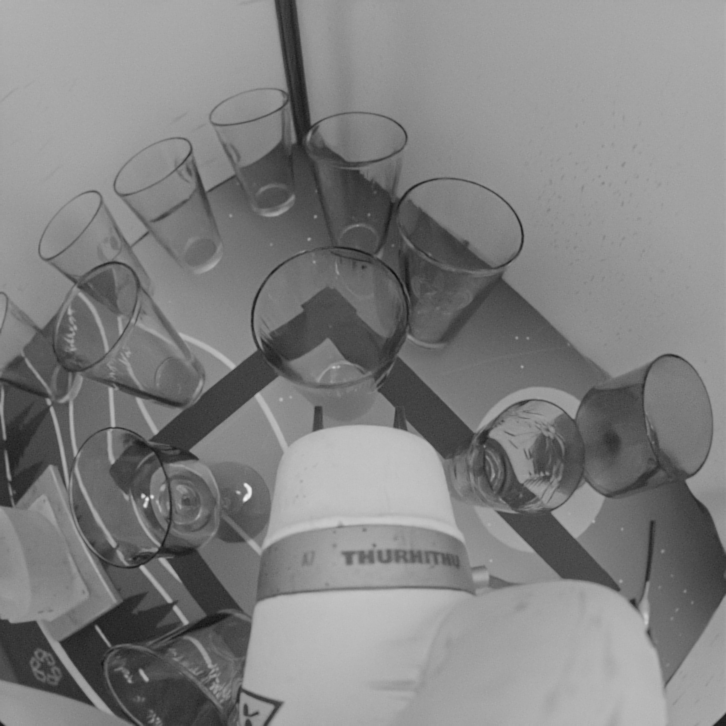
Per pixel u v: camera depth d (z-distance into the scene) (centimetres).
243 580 25.2
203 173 41.3
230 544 26.5
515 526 26.6
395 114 32.6
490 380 32.1
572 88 16.2
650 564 22.5
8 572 14.1
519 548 25.7
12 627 34.9
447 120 27.4
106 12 14.0
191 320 35.4
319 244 38.9
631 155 16.0
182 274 38.0
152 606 23.3
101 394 32.1
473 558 25.7
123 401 31.8
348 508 10.9
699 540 22.6
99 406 31.5
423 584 7.8
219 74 30.5
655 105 11.6
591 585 5.4
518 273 34.7
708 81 6.6
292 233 39.7
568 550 25.1
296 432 30.6
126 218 37.2
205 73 29.2
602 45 11.5
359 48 27.3
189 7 20.0
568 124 18.8
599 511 26.3
